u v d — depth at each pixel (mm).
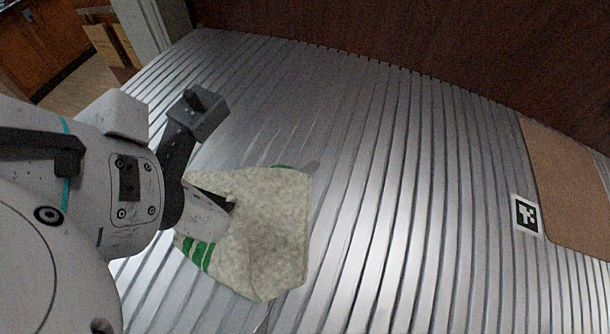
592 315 250
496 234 357
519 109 553
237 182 384
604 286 275
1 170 56
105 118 122
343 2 545
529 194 405
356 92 558
